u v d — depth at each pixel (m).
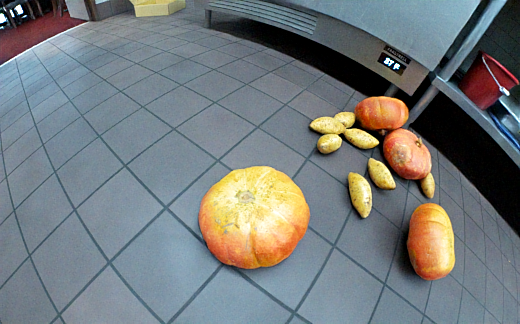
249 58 0.750
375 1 0.386
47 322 0.225
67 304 0.252
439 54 0.360
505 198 0.553
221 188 0.310
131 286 0.294
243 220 0.262
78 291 0.270
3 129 0.449
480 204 0.492
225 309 0.295
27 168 0.382
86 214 0.348
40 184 0.365
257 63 0.730
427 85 0.855
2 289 0.226
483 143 0.744
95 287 0.281
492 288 0.309
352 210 0.416
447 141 0.680
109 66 0.668
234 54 0.761
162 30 0.924
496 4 0.162
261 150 0.477
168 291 0.300
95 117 0.496
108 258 0.312
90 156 0.423
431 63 0.396
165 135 0.475
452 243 0.286
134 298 0.284
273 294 0.315
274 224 0.253
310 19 0.603
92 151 0.431
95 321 0.250
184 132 0.485
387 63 0.535
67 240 0.313
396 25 0.398
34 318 0.220
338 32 0.576
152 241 0.341
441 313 0.287
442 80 0.414
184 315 0.283
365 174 0.478
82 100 0.539
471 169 0.605
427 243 0.273
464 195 0.501
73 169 0.398
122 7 1.235
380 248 0.372
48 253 0.291
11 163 0.382
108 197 0.374
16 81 0.636
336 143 0.457
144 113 0.514
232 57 0.741
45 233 0.310
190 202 0.390
